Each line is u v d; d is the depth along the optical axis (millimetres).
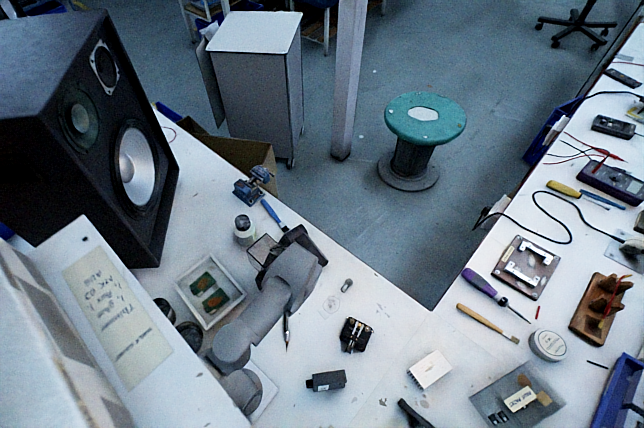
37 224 878
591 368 829
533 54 2914
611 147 1219
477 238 1957
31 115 605
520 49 2975
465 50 3053
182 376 381
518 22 3229
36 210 829
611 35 2956
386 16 3559
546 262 970
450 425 792
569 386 813
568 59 2824
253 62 1843
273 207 1221
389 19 3516
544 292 947
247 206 1236
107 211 830
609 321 872
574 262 988
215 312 1009
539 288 943
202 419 354
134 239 934
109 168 857
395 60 3077
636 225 1021
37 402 275
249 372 884
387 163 2329
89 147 770
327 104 2811
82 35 772
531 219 1084
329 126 2650
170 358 394
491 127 2461
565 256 1001
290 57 1886
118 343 410
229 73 1939
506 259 1002
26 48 763
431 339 906
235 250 1132
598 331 861
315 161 2447
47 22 835
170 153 1236
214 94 2220
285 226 1160
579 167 1183
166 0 4397
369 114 2683
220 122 2375
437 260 1903
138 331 416
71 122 735
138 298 443
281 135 2215
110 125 874
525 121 2460
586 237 1029
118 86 927
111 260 482
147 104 1067
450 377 850
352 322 924
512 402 773
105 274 468
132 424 344
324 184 2312
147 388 377
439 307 953
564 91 2602
